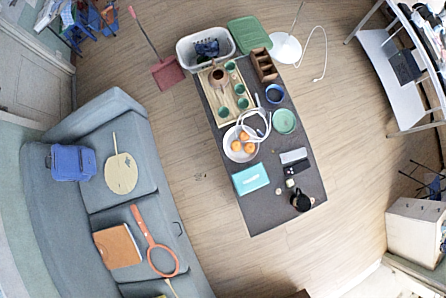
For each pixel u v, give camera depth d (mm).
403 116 1249
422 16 555
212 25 1639
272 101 1004
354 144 1461
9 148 643
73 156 886
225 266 1371
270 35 1585
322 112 1504
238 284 1345
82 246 908
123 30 1681
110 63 1629
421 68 1360
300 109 1512
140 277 982
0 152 557
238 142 989
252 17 1371
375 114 1489
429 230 728
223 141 1004
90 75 1625
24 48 846
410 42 1358
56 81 1351
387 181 1401
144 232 993
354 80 1536
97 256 1000
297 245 1374
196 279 1083
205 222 1423
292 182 969
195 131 1512
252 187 943
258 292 1327
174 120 1528
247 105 1015
